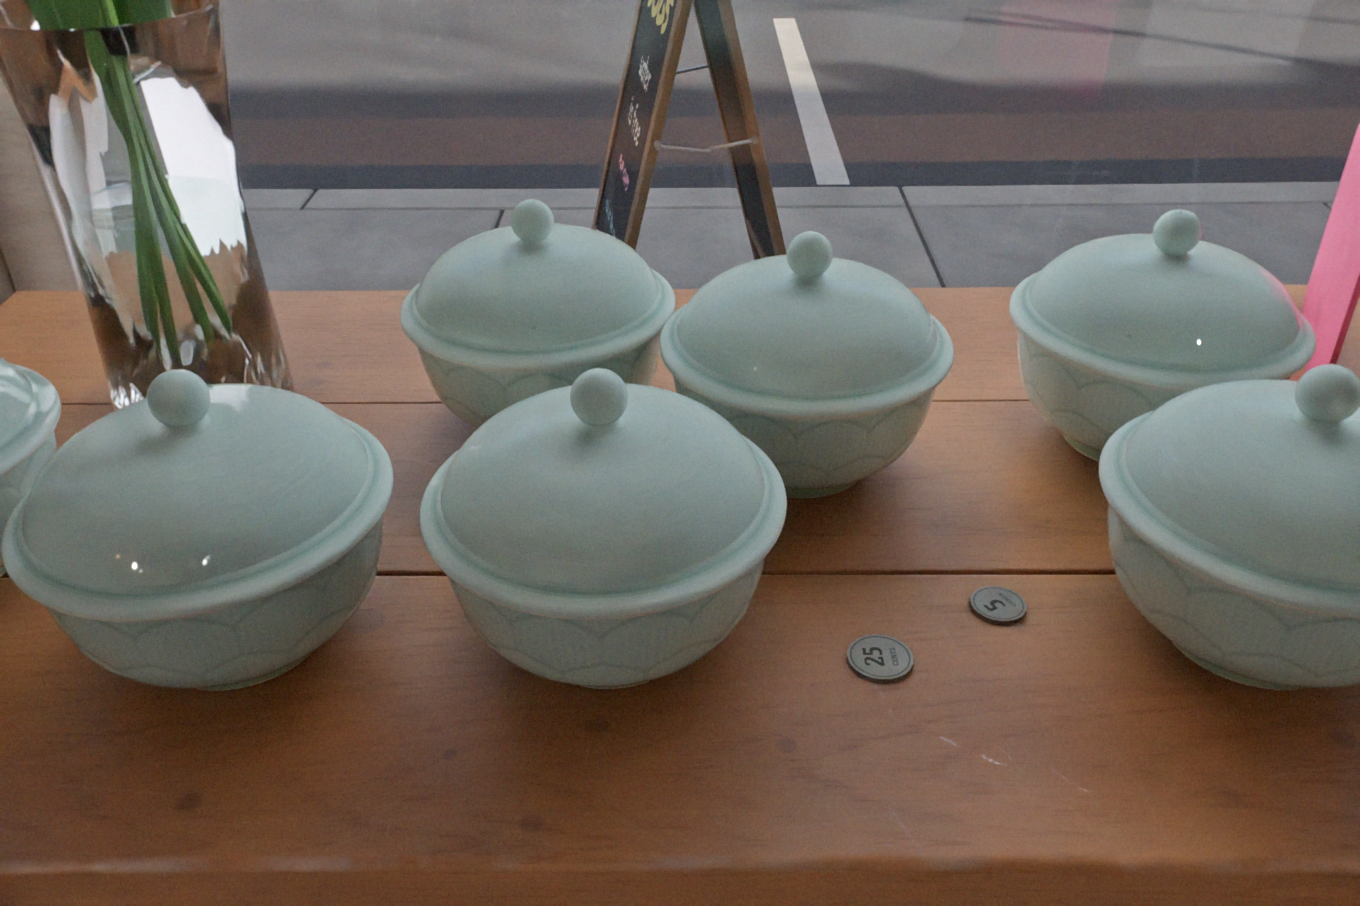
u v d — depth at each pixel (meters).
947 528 0.496
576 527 0.358
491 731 0.399
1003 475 0.530
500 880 0.357
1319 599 0.354
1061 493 0.518
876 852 0.356
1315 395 0.377
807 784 0.378
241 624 0.372
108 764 0.389
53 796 0.378
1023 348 0.526
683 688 0.416
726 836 0.361
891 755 0.389
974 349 0.635
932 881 0.356
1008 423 0.569
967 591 0.461
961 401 0.589
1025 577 0.468
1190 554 0.373
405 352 0.638
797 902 0.362
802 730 0.398
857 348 0.460
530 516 0.362
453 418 0.578
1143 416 0.444
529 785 0.379
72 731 0.402
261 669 0.391
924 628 0.442
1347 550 0.354
